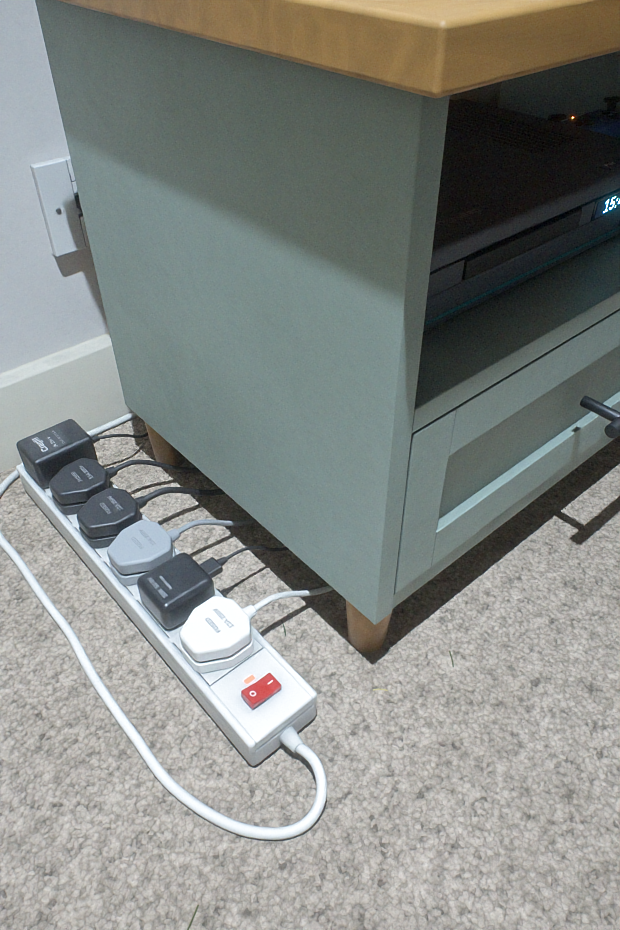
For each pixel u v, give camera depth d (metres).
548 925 0.436
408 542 0.488
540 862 0.464
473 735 0.531
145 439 0.801
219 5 0.332
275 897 0.448
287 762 0.515
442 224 0.456
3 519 0.705
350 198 0.343
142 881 0.456
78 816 0.487
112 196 0.542
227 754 0.520
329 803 0.493
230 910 0.443
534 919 0.439
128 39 0.430
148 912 0.442
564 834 0.477
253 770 0.511
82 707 0.549
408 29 0.259
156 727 0.536
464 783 0.503
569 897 0.448
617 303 0.522
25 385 0.726
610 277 0.530
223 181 0.419
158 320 0.578
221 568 0.585
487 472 0.539
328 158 0.343
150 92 0.437
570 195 0.499
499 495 0.558
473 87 0.274
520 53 0.282
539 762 0.515
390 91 0.297
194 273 0.496
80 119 0.526
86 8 0.451
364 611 0.525
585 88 0.800
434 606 0.622
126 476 0.753
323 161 0.346
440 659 0.581
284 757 0.518
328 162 0.344
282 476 0.530
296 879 0.456
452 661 0.578
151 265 0.543
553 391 0.545
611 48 0.322
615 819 0.484
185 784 0.503
